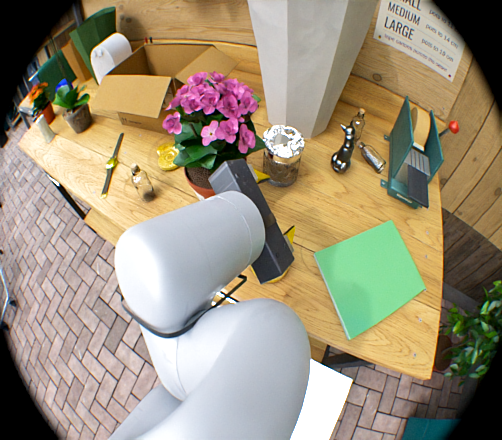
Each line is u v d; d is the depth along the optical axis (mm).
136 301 146
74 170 602
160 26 795
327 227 502
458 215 807
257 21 412
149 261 132
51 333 1148
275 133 488
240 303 149
